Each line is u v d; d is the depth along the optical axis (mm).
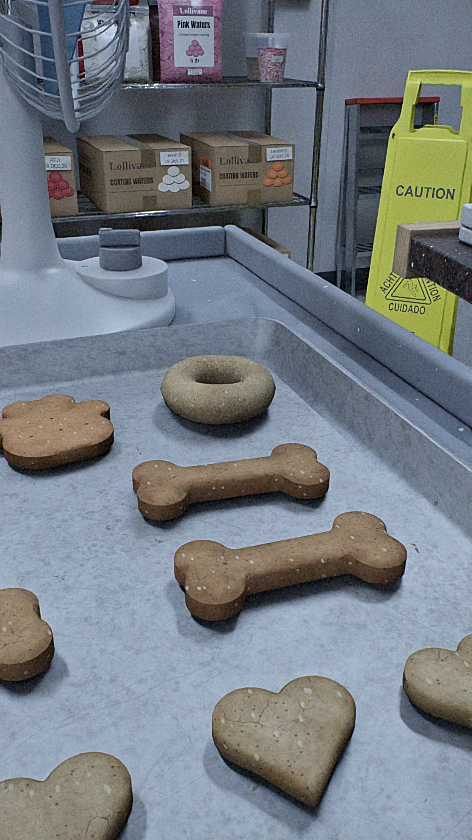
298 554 287
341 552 288
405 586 289
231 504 338
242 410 393
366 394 393
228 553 287
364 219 3272
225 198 2512
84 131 2692
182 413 399
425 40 3009
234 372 424
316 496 338
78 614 273
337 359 495
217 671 250
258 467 344
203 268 683
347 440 393
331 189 3150
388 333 470
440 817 204
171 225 2965
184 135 2695
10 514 329
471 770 217
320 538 296
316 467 344
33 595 265
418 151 2110
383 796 209
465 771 217
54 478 356
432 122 3083
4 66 450
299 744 212
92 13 2195
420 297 2216
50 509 333
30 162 499
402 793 210
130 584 288
